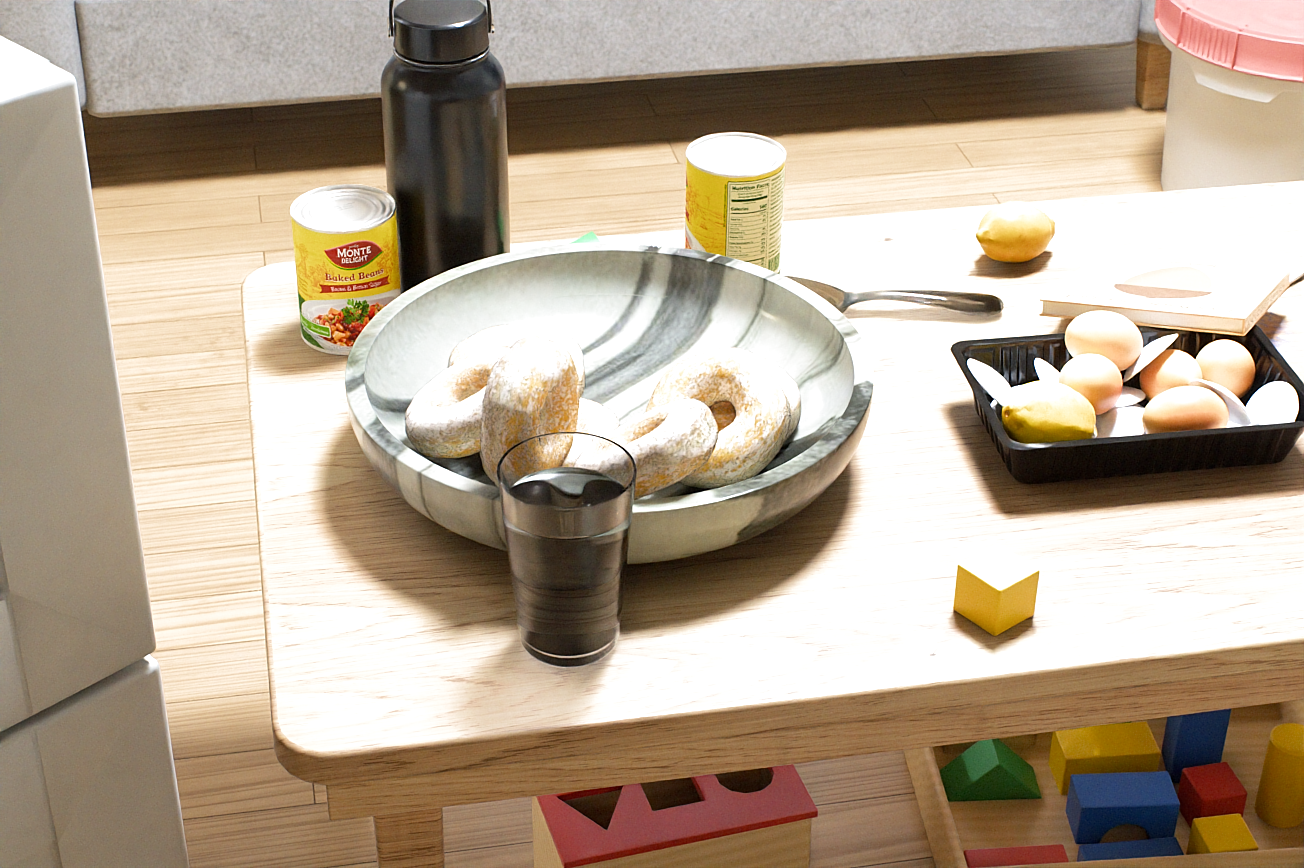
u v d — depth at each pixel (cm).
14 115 109.0
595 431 139.2
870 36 276.8
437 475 132.4
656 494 139.4
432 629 130.8
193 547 206.4
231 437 222.9
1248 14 261.0
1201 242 174.9
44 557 121.6
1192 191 182.9
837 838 173.4
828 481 136.9
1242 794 171.2
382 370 147.0
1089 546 138.8
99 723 129.6
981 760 175.9
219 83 263.3
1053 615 132.6
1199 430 142.8
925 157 281.5
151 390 230.6
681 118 291.1
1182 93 262.4
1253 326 154.7
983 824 173.8
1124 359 149.7
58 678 125.8
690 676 127.3
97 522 123.4
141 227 262.7
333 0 260.5
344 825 174.1
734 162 163.6
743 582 135.2
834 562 137.1
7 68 111.3
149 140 283.8
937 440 149.3
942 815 167.3
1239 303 154.8
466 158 155.5
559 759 127.9
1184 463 145.2
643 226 264.1
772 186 163.0
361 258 154.4
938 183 275.0
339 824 174.2
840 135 287.0
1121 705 134.5
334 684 126.3
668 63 273.4
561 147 283.0
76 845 132.1
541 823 161.6
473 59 153.3
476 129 154.7
